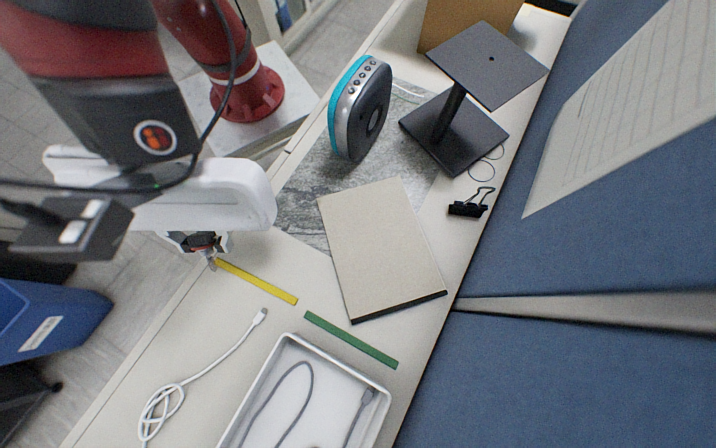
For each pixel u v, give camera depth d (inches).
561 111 12.26
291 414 11.35
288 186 15.02
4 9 4.66
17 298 32.53
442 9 15.26
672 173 5.15
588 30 14.85
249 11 44.88
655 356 3.88
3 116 51.81
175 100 6.41
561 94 13.73
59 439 34.25
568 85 13.40
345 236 13.69
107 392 11.90
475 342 9.18
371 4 61.29
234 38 18.31
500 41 11.51
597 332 4.97
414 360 12.05
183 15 15.19
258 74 21.62
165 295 40.10
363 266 13.17
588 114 9.57
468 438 6.96
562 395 4.99
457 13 15.06
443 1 14.88
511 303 8.13
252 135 23.10
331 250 13.46
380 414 10.47
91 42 5.35
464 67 11.04
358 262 13.24
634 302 4.51
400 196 14.41
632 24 10.03
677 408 3.37
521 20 19.31
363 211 14.14
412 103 16.87
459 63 11.12
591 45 13.15
